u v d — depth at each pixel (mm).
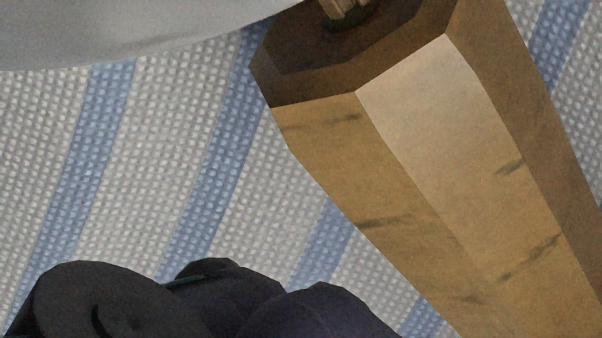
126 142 187
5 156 191
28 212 197
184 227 198
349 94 140
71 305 69
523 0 168
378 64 140
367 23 146
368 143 144
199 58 178
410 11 142
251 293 81
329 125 144
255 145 186
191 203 195
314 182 190
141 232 200
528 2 168
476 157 147
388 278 200
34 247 201
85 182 191
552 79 175
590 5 167
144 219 198
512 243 157
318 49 146
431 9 141
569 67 174
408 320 206
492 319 168
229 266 87
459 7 142
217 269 86
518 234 157
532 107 153
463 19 142
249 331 72
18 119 186
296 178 189
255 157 187
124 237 200
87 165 189
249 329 72
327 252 198
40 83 181
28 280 206
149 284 75
